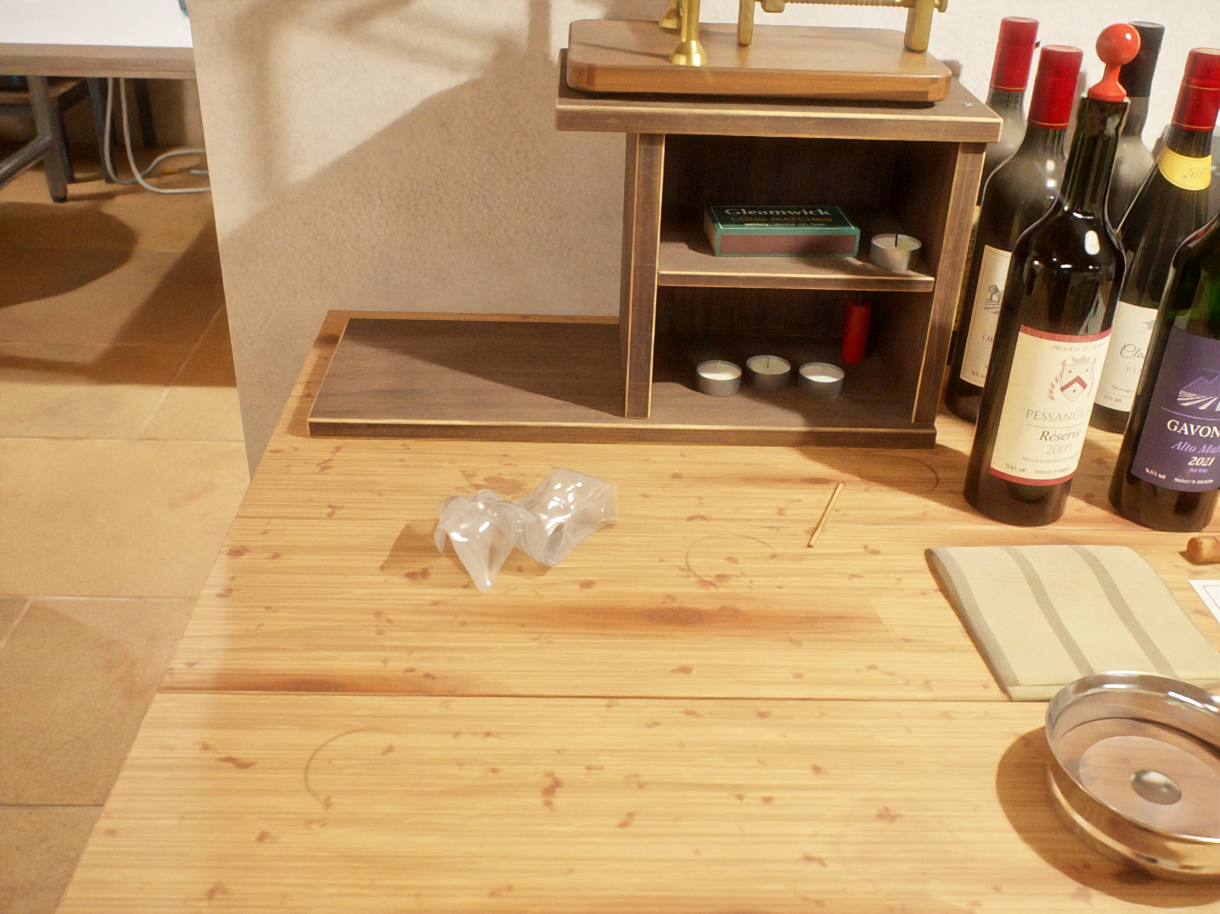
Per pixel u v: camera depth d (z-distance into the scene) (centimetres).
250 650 73.3
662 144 86.0
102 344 310.1
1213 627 78.5
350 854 60.1
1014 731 69.4
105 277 348.2
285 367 122.0
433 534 84.9
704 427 96.3
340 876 58.9
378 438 96.1
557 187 113.5
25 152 375.7
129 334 315.2
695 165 103.9
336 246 115.8
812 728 69.1
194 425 274.2
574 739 67.6
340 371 102.5
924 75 84.6
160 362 301.4
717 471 93.7
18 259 358.1
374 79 108.2
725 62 85.5
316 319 119.5
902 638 76.5
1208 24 107.4
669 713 69.8
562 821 62.4
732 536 85.9
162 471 256.6
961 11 106.4
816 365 103.6
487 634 75.5
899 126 84.9
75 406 280.1
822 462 95.5
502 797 63.7
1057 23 107.1
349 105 109.3
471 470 92.6
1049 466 85.6
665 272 91.1
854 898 58.7
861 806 64.0
